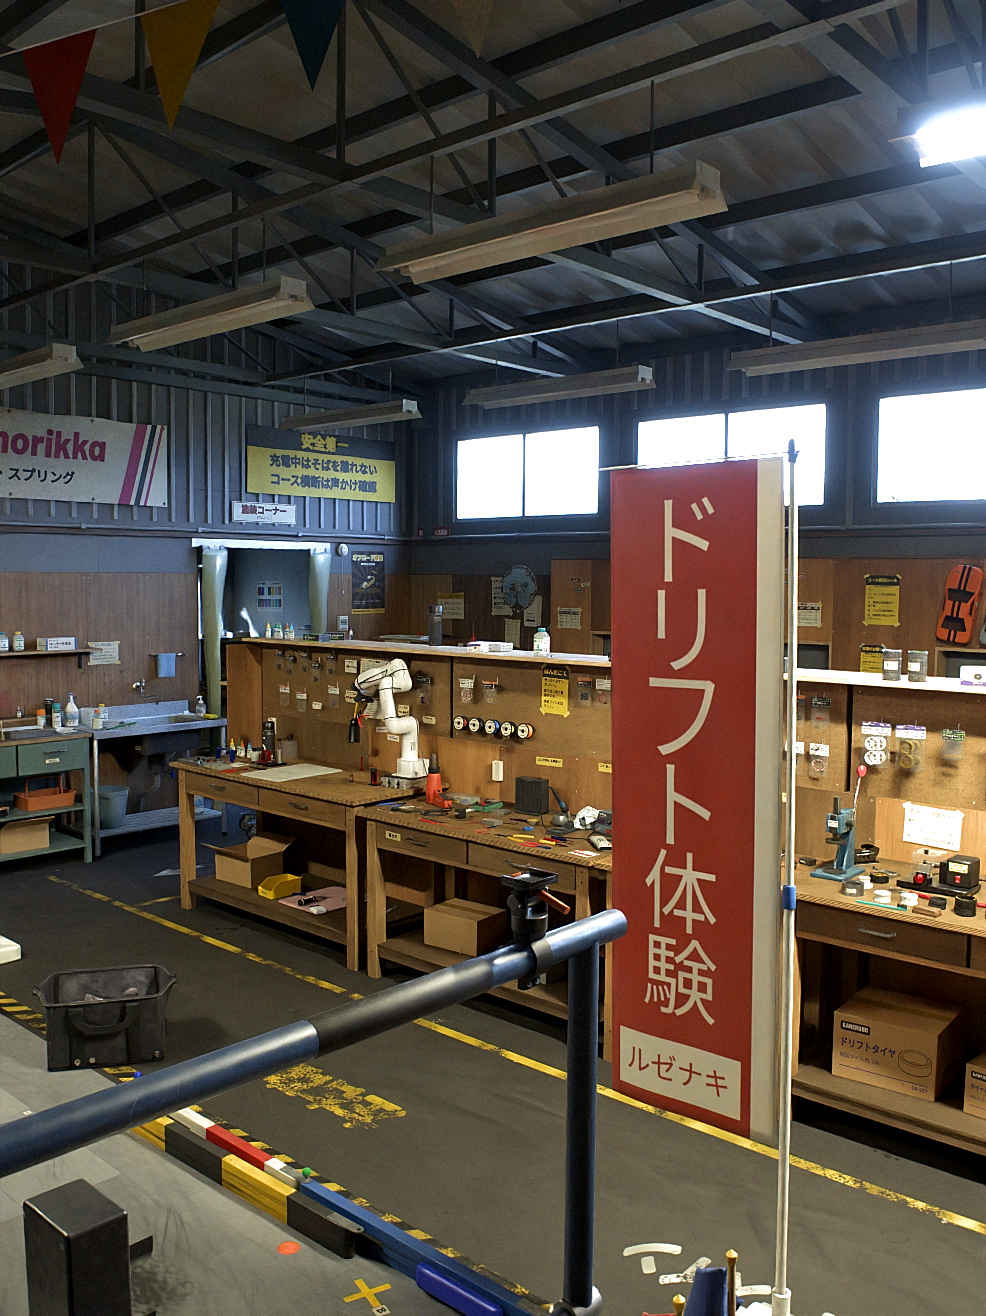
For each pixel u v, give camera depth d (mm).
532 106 3369
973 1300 2730
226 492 8207
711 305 5803
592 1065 1245
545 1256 2937
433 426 9292
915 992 3957
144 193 6396
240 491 8309
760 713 2400
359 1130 3620
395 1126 3650
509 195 5629
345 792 5199
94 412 7395
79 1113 789
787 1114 2397
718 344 7482
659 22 4073
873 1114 3478
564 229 3374
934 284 6285
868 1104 3482
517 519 8855
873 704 4012
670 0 4024
